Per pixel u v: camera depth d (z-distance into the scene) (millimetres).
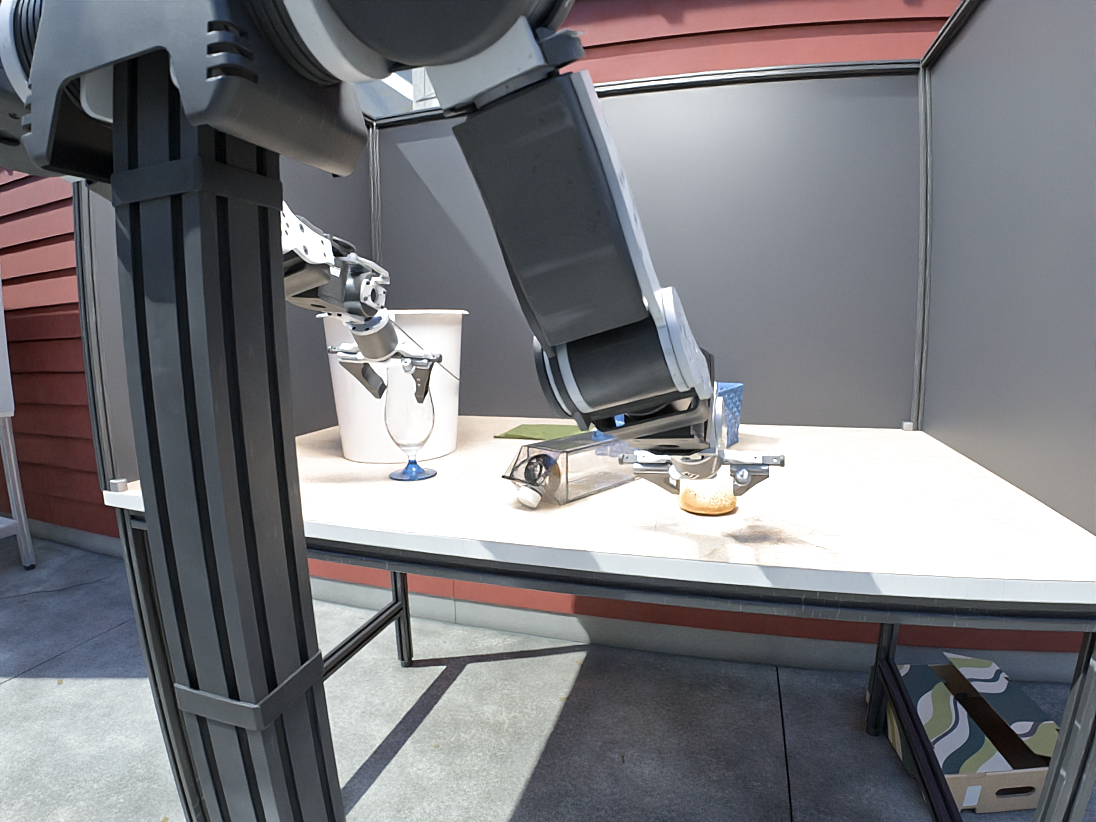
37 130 244
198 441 283
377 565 695
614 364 310
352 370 837
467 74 235
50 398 2398
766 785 1164
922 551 562
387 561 691
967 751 1062
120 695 1440
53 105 239
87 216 768
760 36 1397
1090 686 482
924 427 1176
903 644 1501
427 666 1660
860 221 1185
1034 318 718
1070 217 619
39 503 2559
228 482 279
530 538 639
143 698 1437
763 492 790
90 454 2365
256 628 296
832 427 1262
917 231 1154
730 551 588
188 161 250
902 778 1140
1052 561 512
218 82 215
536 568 633
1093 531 567
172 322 267
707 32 1427
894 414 1221
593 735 1356
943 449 1015
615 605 1734
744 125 1223
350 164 312
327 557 717
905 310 1184
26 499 2596
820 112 1174
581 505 753
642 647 1731
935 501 720
